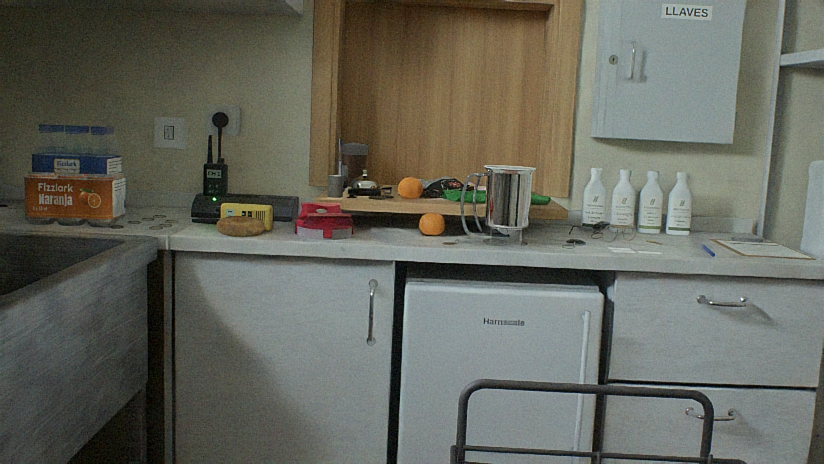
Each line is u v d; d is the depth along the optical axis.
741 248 1.891
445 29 2.304
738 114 2.179
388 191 2.159
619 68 2.089
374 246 1.726
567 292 1.748
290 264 1.758
